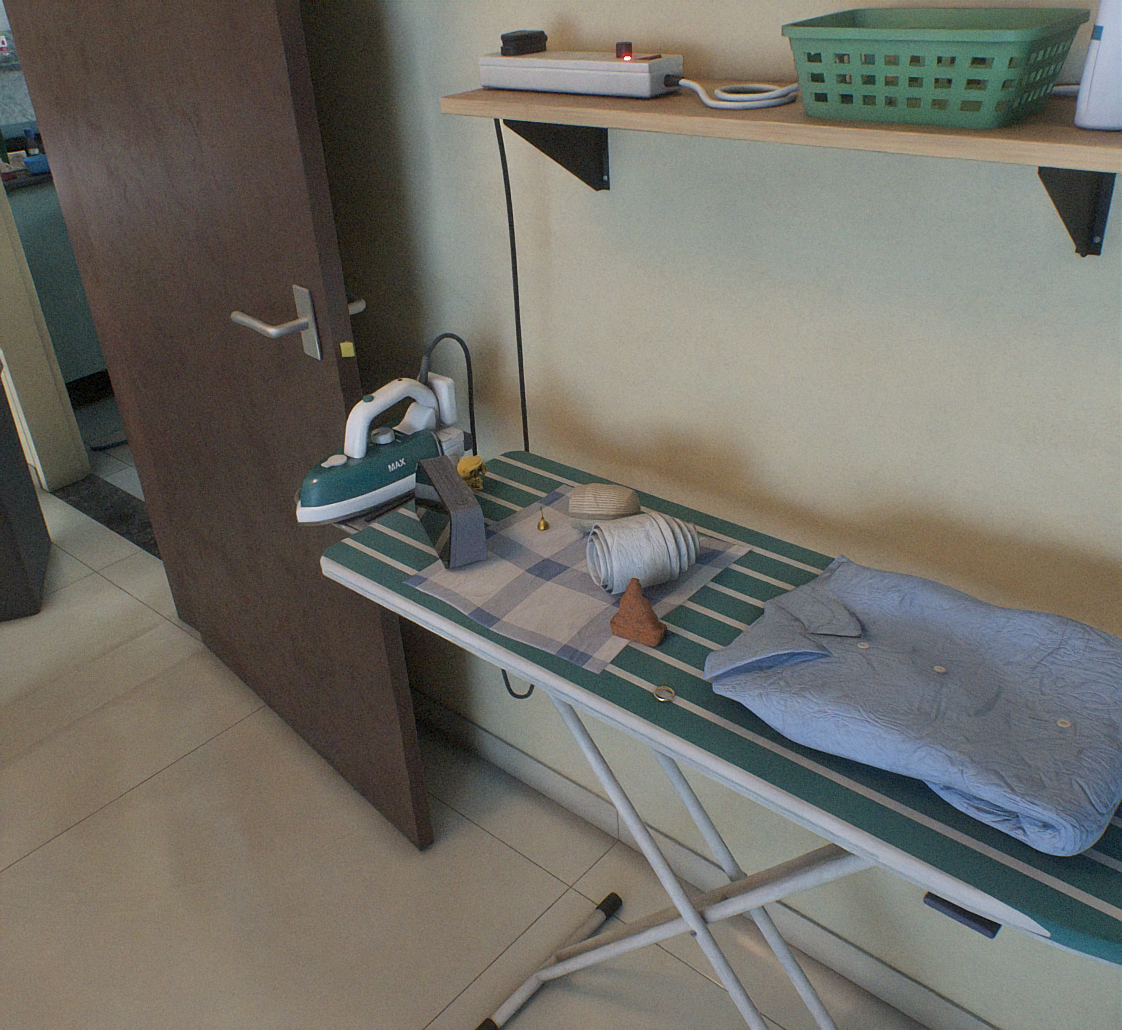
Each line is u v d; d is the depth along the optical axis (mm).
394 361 1792
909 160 1066
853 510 1285
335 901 1839
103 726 2291
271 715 2285
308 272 1415
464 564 1216
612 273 1389
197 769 2153
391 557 1255
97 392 3924
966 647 987
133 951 1777
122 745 2233
